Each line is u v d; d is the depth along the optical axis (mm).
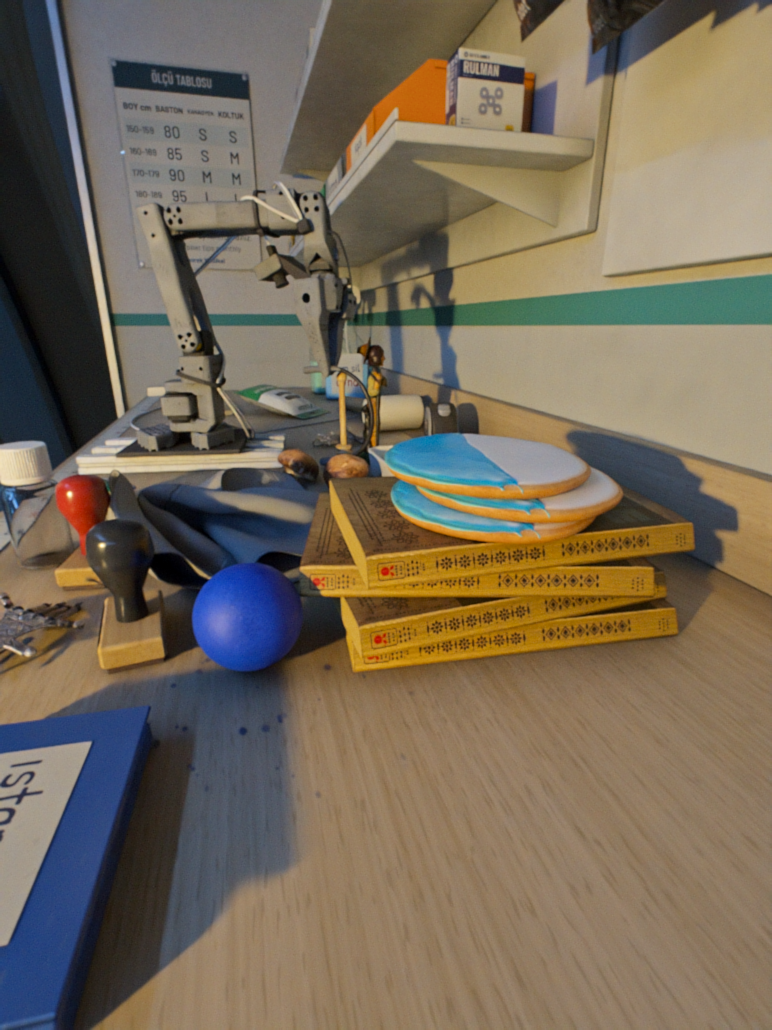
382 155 457
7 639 268
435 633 256
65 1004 126
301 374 1487
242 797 193
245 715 233
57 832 161
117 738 198
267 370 1460
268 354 1447
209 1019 131
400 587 266
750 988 137
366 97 836
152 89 1194
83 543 355
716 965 142
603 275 464
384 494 312
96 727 203
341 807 189
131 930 150
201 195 1283
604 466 477
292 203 516
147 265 1301
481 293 721
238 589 240
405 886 162
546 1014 132
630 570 268
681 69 367
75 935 134
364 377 1206
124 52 1167
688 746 216
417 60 720
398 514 285
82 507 338
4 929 135
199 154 1255
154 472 621
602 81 443
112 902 158
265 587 244
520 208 505
